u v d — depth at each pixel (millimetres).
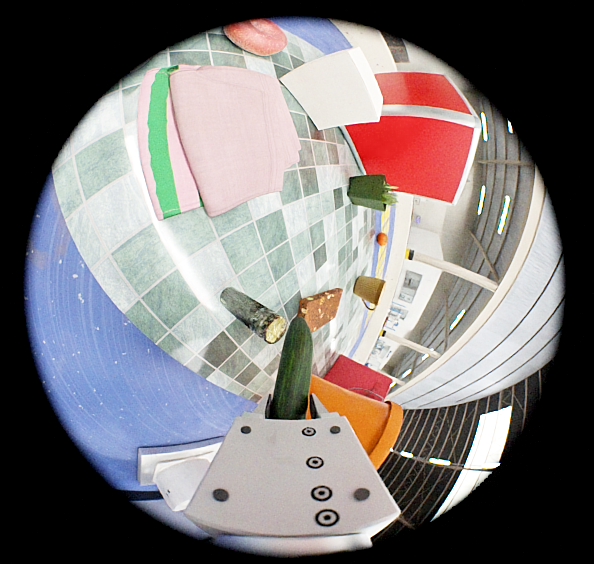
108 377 59
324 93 89
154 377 101
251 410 259
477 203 4139
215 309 145
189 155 66
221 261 135
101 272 54
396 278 1150
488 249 3493
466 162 99
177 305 112
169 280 101
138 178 55
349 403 271
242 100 65
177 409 125
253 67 50
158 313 99
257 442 53
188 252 108
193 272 117
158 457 79
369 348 1202
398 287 7784
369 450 164
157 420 100
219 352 162
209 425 174
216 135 70
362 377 568
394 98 91
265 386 266
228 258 140
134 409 77
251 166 106
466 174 120
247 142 91
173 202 77
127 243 66
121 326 73
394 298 8389
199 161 72
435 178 186
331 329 445
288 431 64
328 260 294
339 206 267
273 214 163
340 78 61
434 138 106
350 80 60
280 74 72
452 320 6584
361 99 82
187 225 100
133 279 77
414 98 71
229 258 141
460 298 6196
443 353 5462
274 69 63
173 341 114
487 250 3559
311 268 257
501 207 2079
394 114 107
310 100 105
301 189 181
